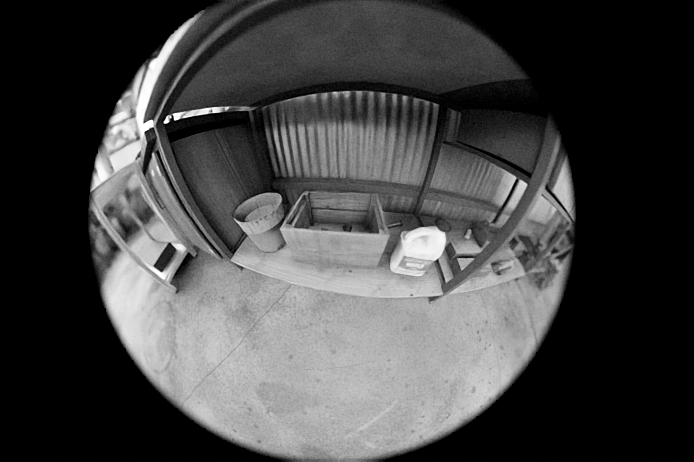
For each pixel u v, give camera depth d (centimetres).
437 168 72.2
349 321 47.2
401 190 81.2
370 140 73.4
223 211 59.9
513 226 12.5
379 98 54.7
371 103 57.4
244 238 77.5
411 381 19.9
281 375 26.2
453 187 76.9
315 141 81.8
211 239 48.3
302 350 36.6
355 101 59.1
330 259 52.9
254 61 15.3
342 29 8.7
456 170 67.0
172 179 26.0
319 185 92.4
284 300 55.4
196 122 28.4
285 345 37.7
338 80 40.0
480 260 23.9
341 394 20.7
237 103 42.5
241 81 23.4
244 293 56.0
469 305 37.4
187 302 41.1
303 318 48.7
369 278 51.7
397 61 18.5
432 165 59.9
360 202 65.7
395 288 46.4
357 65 25.4
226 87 22.6
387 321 44.9
